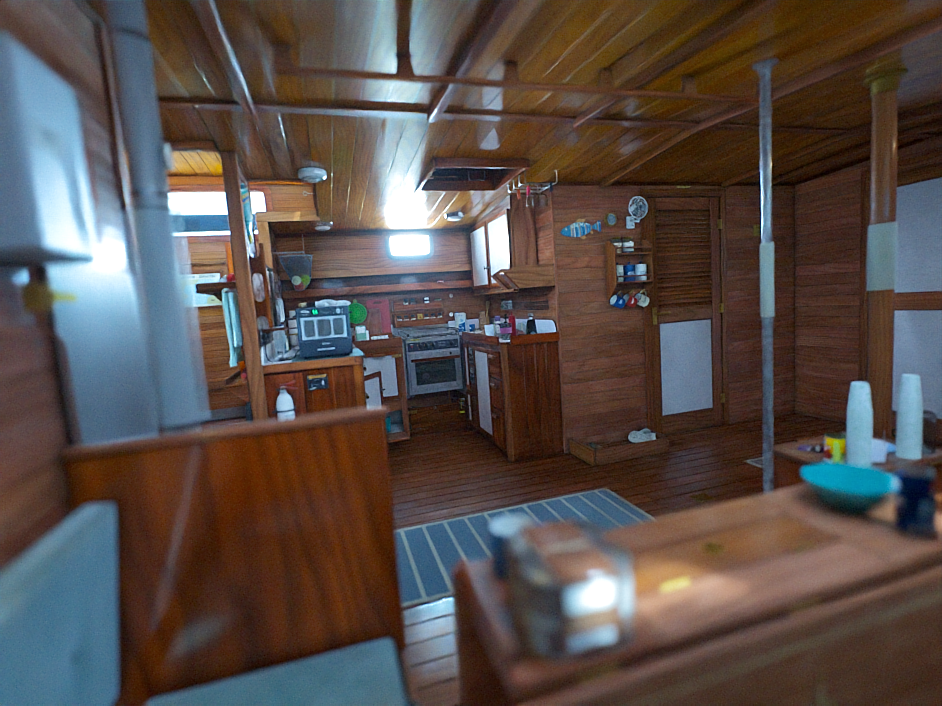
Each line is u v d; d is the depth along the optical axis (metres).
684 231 3.908
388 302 4.822
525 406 3.622
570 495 2.946
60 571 0.760
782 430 3.924
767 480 2.095
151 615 1.022
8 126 0.704
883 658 0.778
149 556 1.012
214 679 1.069
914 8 1.548
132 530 0.998
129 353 1.303
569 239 3.612
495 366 3.650
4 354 0.824
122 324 1.277
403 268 4.685
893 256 2.149
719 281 4.047
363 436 1.122
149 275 1.150
